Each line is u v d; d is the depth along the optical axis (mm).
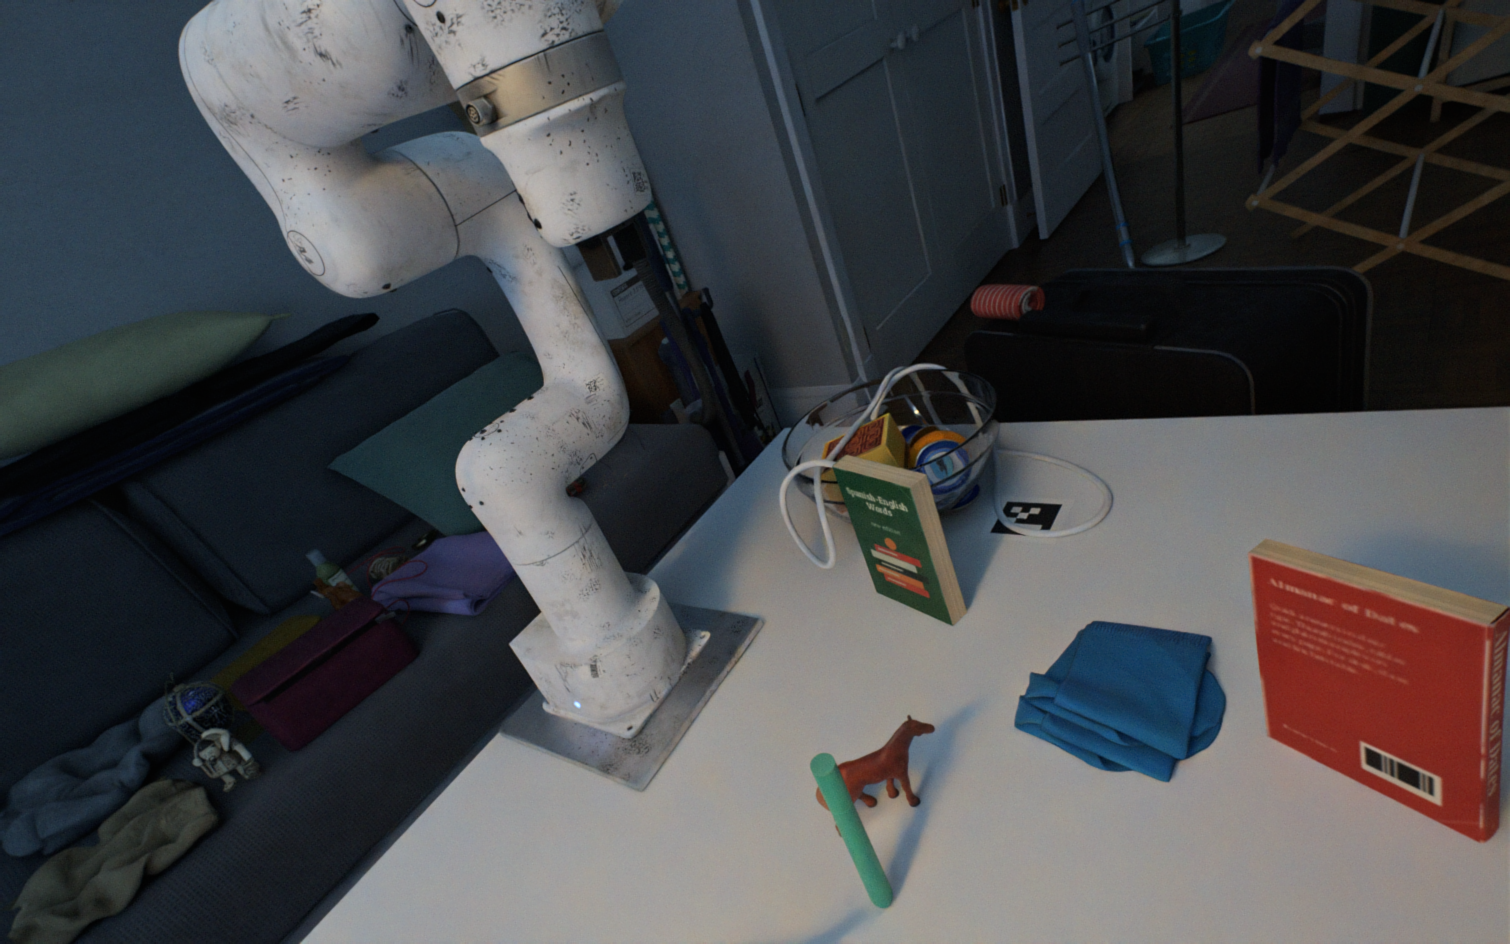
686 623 787
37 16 1817
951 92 3099
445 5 342
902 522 633
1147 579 640
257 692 1325
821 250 2437
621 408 680
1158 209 3382
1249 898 436
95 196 1872
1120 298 1236
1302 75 4147
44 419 1561
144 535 1723
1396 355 2003
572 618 668
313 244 510
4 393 1535
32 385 1561
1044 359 1226
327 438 1947
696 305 2715
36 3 1816
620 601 685
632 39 2318
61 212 1834
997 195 3478
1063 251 3380
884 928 481
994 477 821
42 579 1601
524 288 634
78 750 1504
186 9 1997
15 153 1787
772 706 662
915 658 651
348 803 1345
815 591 774
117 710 1662
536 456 614
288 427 1892
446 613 1596
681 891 550
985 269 3427
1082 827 491
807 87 2348
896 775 522
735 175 2384
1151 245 3093
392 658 1451
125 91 1912
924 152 2936
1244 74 4577
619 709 692
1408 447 673
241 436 1840
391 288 550
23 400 1544
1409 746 427
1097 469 783
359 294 538
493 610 1557
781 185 2316
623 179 394
